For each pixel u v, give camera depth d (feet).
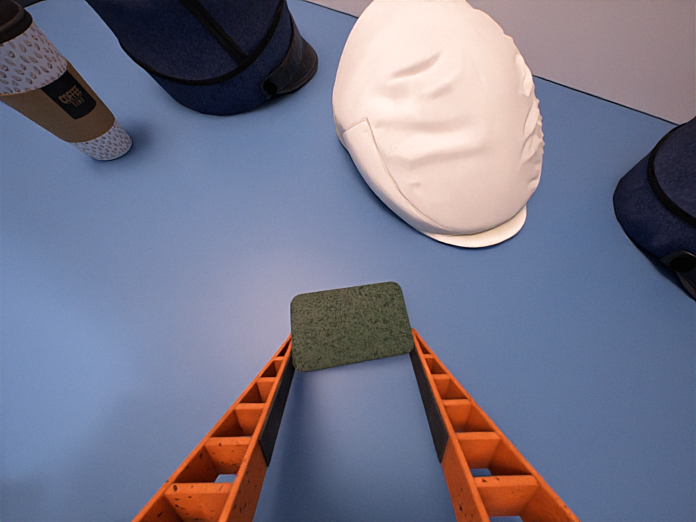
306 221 0.684
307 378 0.519
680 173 0.595
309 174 0.757
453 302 0.606
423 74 0.524
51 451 0.445
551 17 0.893
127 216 0.663
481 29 0.544
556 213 0.741
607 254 0.687
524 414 0.510
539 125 0.637
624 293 0.639
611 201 0.773
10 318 0.538
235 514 0.240
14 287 0.568
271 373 0.425
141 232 0.645
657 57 0.848
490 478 0.255
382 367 0.535
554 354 0.564
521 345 0.569
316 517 0.427
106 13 0.590
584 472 0.472
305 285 0.605
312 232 0.670
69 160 0.735
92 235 0.634
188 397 0.493
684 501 0.460
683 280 0.631
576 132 0.909
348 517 0.429
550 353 0.565
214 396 0.496
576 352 0.569
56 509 0.413
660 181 0.633
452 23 0.529
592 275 0.657
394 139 0.557
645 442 0.498
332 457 0.464
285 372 0.408
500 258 0.665
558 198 0.766
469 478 0.254
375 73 0.549
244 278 0.605
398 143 0.559
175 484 0.251
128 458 0.447
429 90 0.519
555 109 0.963
